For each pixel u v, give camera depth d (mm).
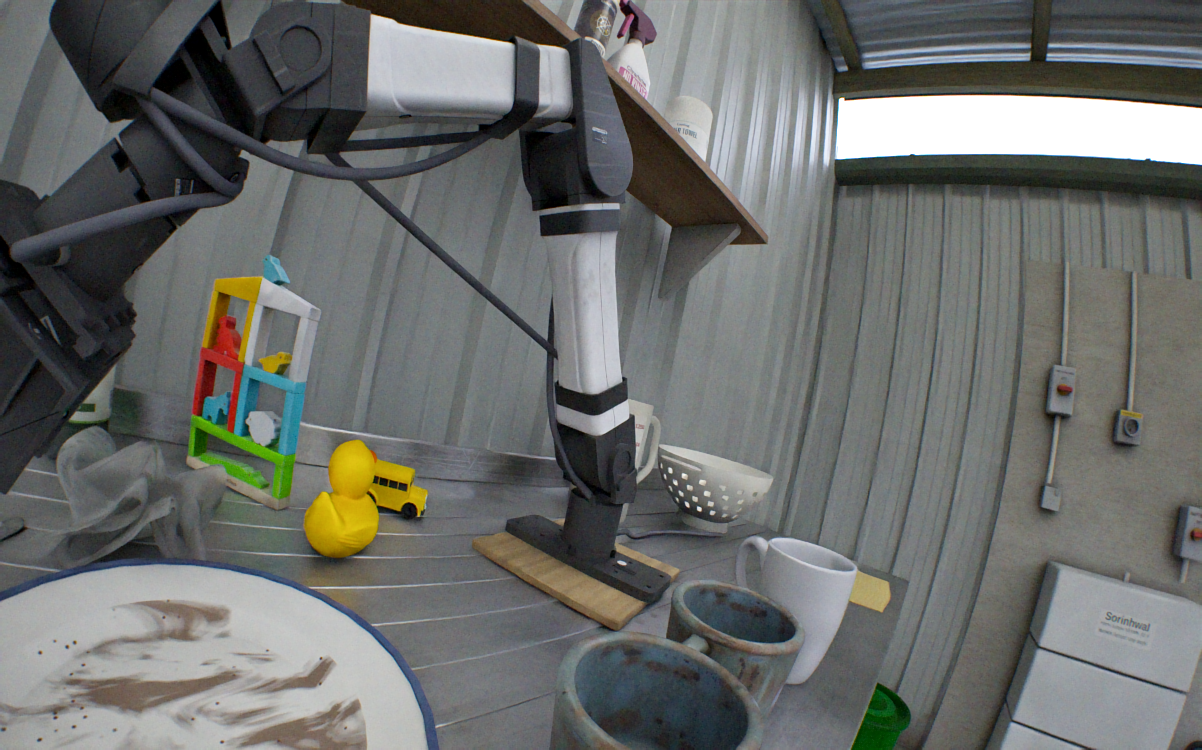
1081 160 1077
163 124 122
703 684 201
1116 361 1010
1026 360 1283
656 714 209
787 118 1552
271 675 164
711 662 203
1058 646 902
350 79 190
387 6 457
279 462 338
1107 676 753
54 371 99
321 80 179
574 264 374
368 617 254
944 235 1601
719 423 1402
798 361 1815
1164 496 814
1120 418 955
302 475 443
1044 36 1038
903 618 1499
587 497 443
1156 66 769
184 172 141
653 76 967
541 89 300
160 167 130
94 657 105
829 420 1920
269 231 455
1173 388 832
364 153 550
